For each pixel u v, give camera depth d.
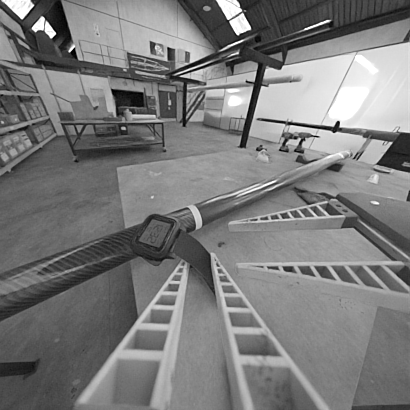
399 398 0.714
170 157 3.701
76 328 0.862
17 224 1.519
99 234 1.469
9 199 1.867
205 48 10.023
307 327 0.313
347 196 0.152
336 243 0.521
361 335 0.306
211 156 1.339
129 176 0.887
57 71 4.340
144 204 0.654
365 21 5.186
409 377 0.774
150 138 4.226
